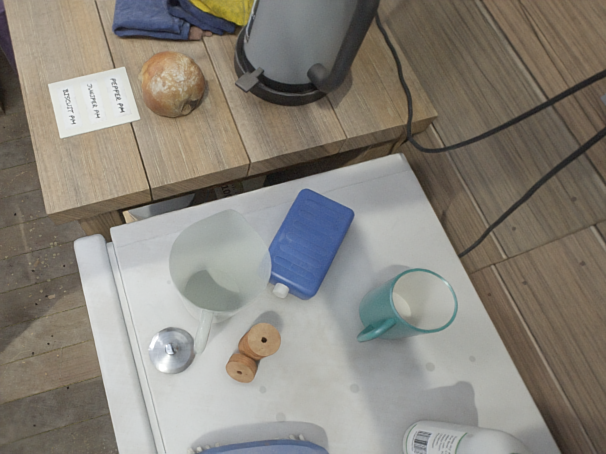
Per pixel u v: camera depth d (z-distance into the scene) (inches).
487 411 19.39
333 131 22.02
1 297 55.84
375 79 23.07
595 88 15.01
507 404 19.48
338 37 19.29
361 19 15.71
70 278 56.61
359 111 22.42
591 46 14.78
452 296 17.49
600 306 16.96
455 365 20.05
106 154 21.67
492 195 20.57
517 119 14.02
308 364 20.10
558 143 16.80
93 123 22.17
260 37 20.09
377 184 23.11
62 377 52.54
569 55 15.54
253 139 21.89
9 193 60.69
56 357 53.32
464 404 19.49
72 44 23.95
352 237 22.14
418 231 22.22
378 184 23.11
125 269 21.66
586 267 17.08
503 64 18.16
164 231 22.31
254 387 19.79
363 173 23.32
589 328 17.66
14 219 59.38
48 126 22.23
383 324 17.59
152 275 21.55
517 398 19.56
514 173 19.07
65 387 52.17
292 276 20.08
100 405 51.48
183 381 19.89
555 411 20.45
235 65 22.92
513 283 20.80
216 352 20.31
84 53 23.74
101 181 21.17
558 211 17.56
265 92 21.99
